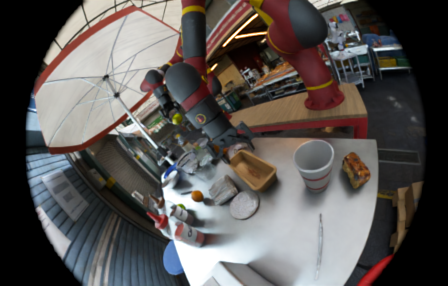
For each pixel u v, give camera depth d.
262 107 0.807
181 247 0.277
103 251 0.404
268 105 0.767
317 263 0.090
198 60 0.339
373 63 0.891
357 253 0.053
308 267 0.096
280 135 2.066
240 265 0.144
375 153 0.131
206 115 0.261
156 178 4.230
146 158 5.597
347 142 0.215
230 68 6.202
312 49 0.282
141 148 5.812
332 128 1.325
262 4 0.136
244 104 5.649
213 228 0.290
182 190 0.578
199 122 0.268
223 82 7.511
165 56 1.284
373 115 0.816
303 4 0.095
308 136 1.577
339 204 0.144
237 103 5.489
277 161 0.354
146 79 0.509
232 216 0.292
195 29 0.268
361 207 0.103
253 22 2.647
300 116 0.443
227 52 4.992
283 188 0.268
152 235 1.319
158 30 0.697
